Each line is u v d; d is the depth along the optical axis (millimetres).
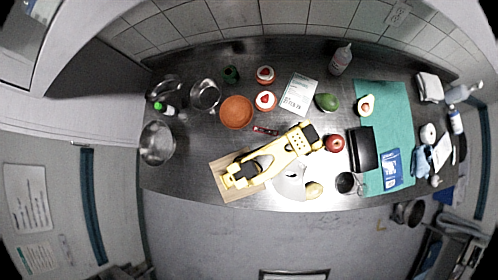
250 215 1390
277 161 284
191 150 596
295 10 363
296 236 1274
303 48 527
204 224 1462
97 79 431
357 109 464
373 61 493
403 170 414
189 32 474
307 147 268
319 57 543
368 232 1111
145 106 679
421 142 403
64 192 657
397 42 349
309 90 519
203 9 372
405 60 405
